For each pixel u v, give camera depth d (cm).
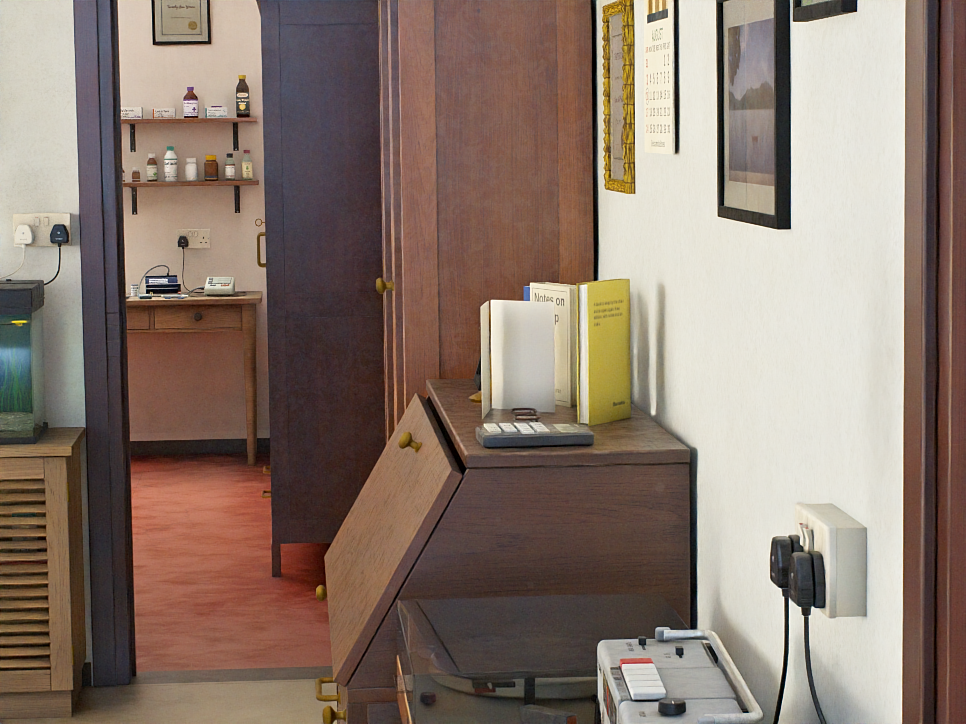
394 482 367.5
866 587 223.7
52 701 605.0
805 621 226.1
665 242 340.7
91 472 632.7
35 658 600.3
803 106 247.0
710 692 232.0
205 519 908.5
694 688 233.7
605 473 316.5
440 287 413.8
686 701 228.5
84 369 630.0
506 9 410.0
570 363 362.7
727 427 294.5
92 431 631.7
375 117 779.0
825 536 223.4
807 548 228.6
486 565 316.5
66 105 624.3
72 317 629.8
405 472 360.9
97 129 624.1
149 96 1074.5
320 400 786.6
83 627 630.2
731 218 280.7
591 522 317.0
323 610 735.2
